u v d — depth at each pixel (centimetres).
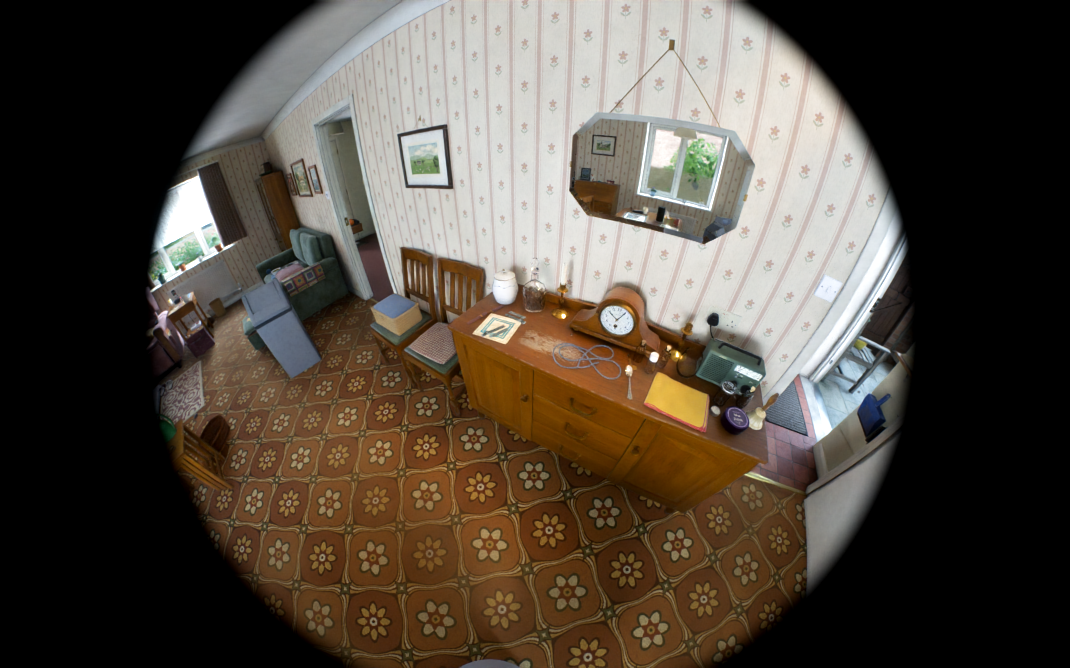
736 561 90.7
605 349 105.5
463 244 149.7
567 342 108.8
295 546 90.8
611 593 89.7
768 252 70.9
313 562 87.3
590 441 109.3
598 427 100.5
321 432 151.4
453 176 125.7
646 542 107.8
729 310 89.7
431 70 94.5
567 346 106.9
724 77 50.4
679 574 92.2
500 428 165.9
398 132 126.4
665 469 93.1
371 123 132.4
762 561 86.5
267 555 81.3
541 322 119.4
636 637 71.7
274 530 93.6
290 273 238.8
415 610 80.6
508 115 93.3
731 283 84.3
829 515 79.4
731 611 71.3
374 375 197.5
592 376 94.1
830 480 93.5
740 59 44.5
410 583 90.5
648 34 53.3
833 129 39.3
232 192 242.3
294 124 183.5
